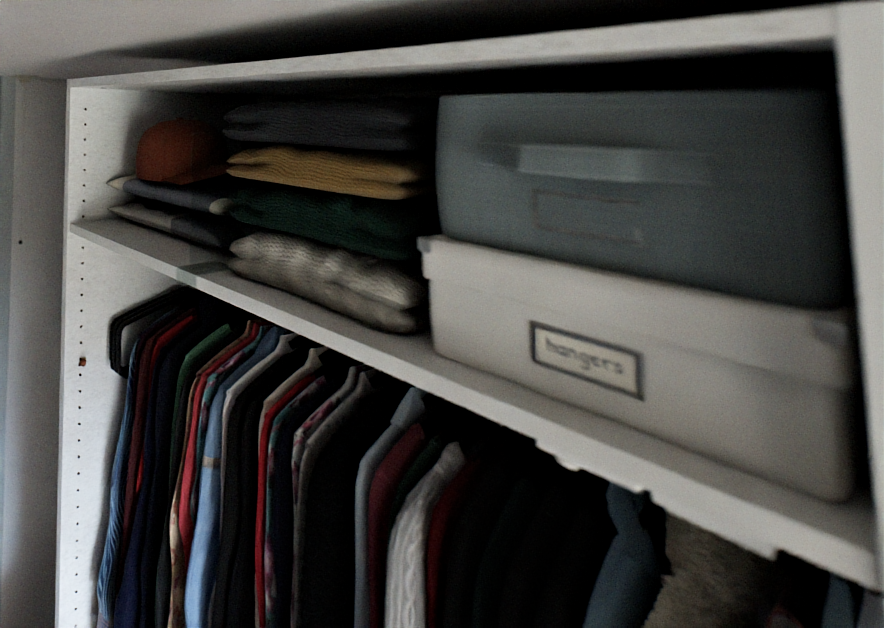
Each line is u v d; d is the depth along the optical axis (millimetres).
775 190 359
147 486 1008
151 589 968
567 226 452
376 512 661
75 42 975
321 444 758
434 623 593
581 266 444
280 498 761
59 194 2068
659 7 591
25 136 2010
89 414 1114
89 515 1101
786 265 354
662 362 392
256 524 787
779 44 344
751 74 560
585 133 446
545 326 450
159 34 858
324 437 762
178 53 1127
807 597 538
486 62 484
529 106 482
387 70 586
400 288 569
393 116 586
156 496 983
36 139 2032
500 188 495
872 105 296
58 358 2028
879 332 290
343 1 587
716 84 716
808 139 353
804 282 349
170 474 940
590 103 446
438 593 599
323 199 655
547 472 642
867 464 368
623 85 769
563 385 440
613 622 495
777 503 329
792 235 352
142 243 953
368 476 691
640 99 420
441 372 490
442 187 541
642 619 521
